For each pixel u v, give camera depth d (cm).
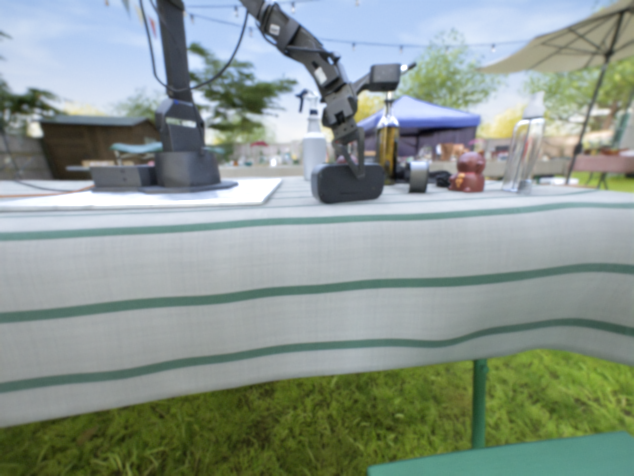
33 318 26.5
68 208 36.5
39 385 28.6
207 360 30.3
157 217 29.3
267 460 67.6
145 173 51.8
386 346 32.4
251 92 926.8
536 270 31.2
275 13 37.4
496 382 87.8
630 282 33.4
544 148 1190.2
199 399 84.5
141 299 27.5
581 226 31.4
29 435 78.1
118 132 756.4
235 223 27.7
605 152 410.2
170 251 26.5
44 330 27.0
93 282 26.3
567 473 30.5
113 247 25.9
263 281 27.8
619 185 587.8
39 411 29.2
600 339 35.4
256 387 88.0
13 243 24.9
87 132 747.4
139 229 26.5
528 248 30.5
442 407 80.5
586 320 35.3
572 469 30.9
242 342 30.1
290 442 70.6
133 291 27.2
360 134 34.6
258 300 28.6
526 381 87.8
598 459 31.9
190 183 50.2
